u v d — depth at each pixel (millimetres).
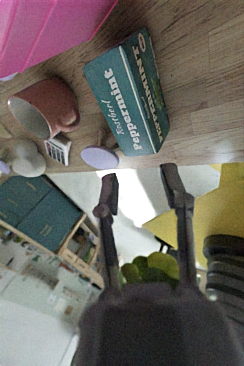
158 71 250
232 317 482
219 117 262
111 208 120
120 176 2010
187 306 63
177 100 267
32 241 2577
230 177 822
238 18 192
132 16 223
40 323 3394
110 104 230
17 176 2417
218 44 210
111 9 214
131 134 251
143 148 262
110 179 134
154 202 2121
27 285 3156
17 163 512
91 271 3636
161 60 240
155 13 213
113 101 225
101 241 98
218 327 58
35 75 345
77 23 177
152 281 1514
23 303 3121
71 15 155
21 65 164
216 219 558
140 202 2260
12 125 506
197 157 326
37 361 3389
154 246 3203
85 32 214
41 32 138
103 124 360
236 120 257
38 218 2652
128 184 2064
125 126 245
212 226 594
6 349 2975
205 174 1481
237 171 807
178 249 90
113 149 366
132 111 224
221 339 56
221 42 208
